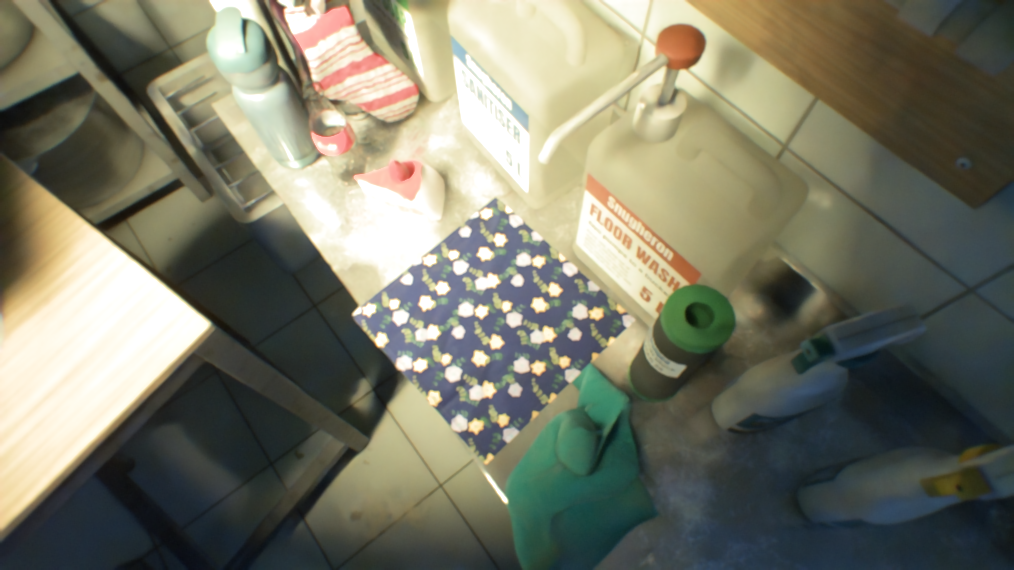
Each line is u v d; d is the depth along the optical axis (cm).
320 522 140.5
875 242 57.4
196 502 143.8
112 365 70.2
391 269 78.1
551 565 59.8
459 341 73.4
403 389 153.0
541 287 75.9
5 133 143.9
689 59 47.0
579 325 73.5
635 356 66.4
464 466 144.3
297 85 87.4
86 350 71.2
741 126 62.5
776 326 72.5
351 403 152.1
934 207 50.4
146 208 180.1
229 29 66.0
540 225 79.9
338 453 133.9
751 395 57.9
